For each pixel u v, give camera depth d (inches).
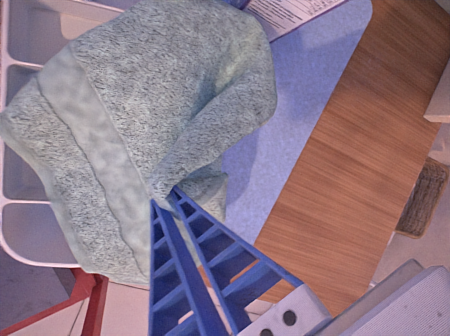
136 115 7.28
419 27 15.18
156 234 5.69
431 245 44.86
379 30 14.44
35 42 8.02
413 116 16.03
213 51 8.30
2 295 31.05
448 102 15.17
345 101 14.49
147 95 7.22
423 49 15.50
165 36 7.16
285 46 12.89
